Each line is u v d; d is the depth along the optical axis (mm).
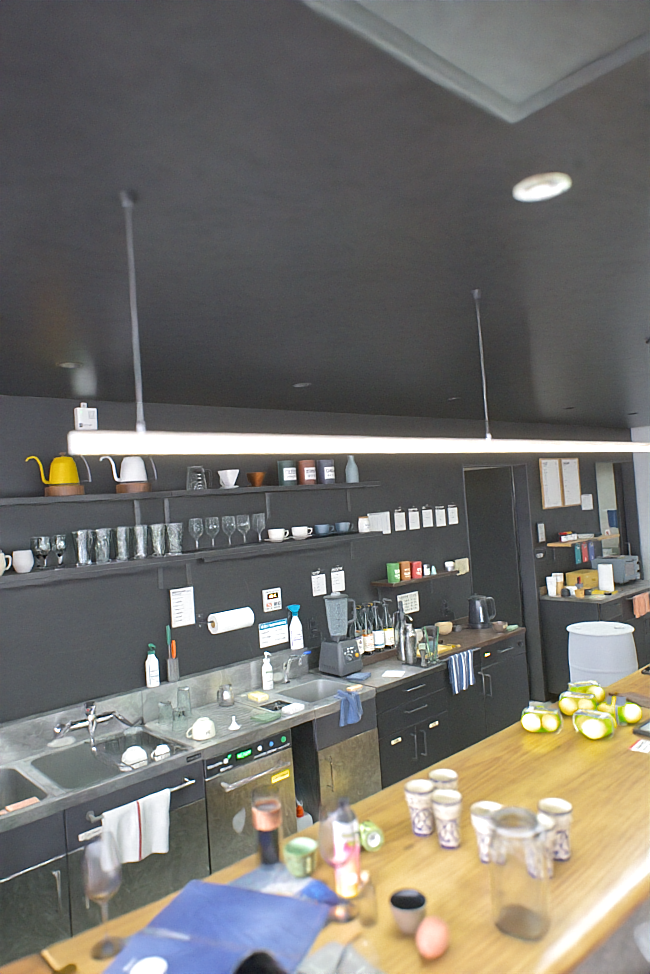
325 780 3183
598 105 989
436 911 1411
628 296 2029
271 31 787
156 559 3098
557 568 5936
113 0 723
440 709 3816
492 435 5403
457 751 4095
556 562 5932
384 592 4417
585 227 1458
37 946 2274
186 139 1003
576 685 2695
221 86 883
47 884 2310
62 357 2297
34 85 854
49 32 763
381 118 984
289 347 2384
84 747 2907
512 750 2249
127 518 3242
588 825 1722
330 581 4102
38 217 1226
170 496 3198
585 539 5990
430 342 2460
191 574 3455
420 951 1259
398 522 4557
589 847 1617
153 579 3310
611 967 1440
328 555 4106
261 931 1378
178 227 1312
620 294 2002
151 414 3370
